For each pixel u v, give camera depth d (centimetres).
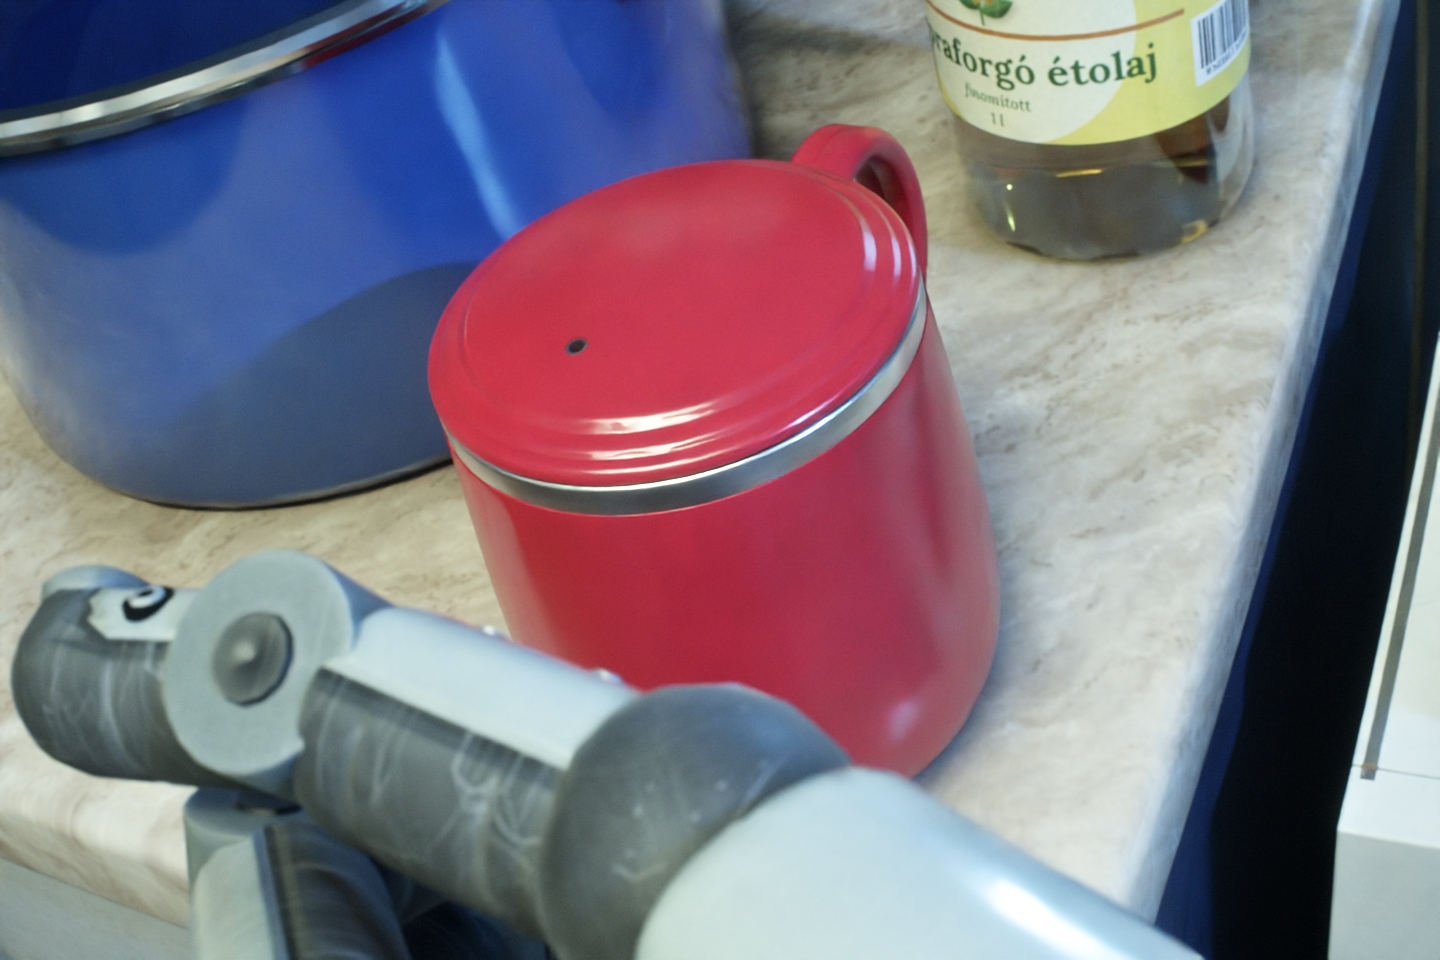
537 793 9.0
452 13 36.8
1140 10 38.2
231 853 11.3
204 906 10.8
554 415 26.8
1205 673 34.4
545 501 27.0
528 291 29.1
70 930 50.0
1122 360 40.7
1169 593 35.1
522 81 38.7
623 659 28.7
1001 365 41.6
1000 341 42.2
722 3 46.9
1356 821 35.7
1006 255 44.7
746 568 27.2
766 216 29.1
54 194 37.2
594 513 26.7
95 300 39.3
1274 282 41.5
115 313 39.5
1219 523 36.2
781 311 27.2
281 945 9.8
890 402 27.3
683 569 27.1
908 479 28.1
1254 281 41.7
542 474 26.6
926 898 7.7
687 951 8.0
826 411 26.2
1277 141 45.8
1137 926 7.9
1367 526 64.7
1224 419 38.4
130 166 36.5
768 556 27.1
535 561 28.2
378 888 11.2
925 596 29.3
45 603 11.3
